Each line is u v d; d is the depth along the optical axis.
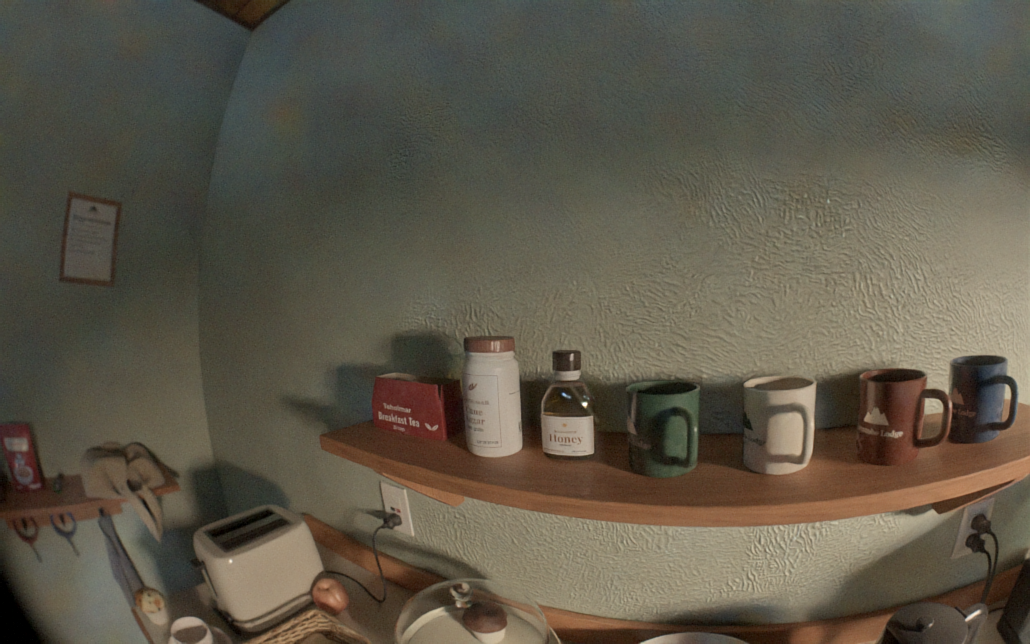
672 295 0.557
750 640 0.432
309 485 0.725
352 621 0.453
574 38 0.642
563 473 0.403
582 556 0.545
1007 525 0.346
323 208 0.769
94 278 0.535
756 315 0.524
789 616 0.441
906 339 0.461
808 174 0.522
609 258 0.586
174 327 0.851
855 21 0.517
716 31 0.578
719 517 0.305
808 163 0.524
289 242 0.798
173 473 0.704
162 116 0.771
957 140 0.457
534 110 0.645
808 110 0.529
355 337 0.703
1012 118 0.423
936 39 0.472
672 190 0.571
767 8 0.558
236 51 1.041
